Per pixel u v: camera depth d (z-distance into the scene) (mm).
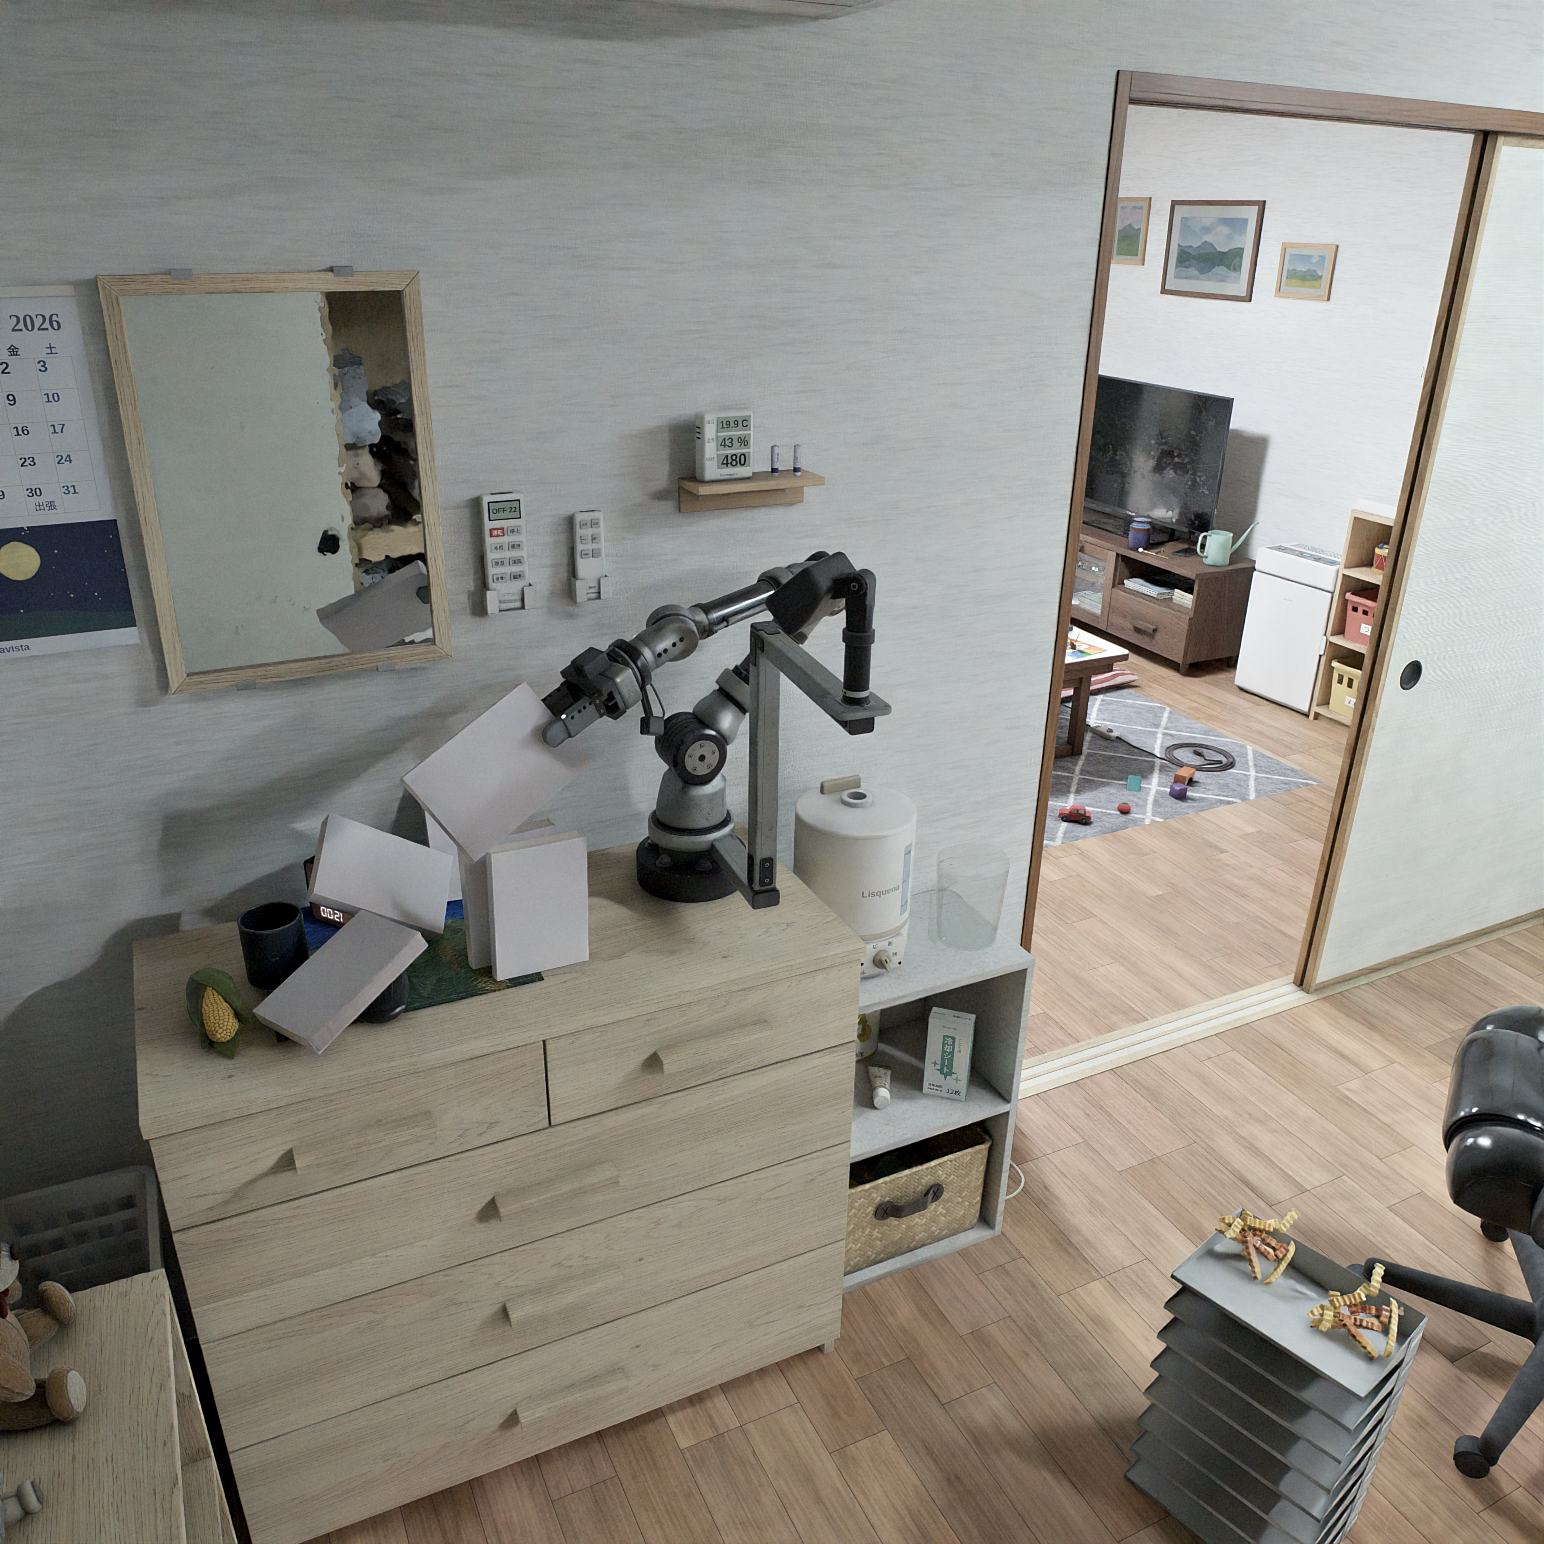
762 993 1721
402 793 1851
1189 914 3491
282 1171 1496
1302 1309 1725
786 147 1735
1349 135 4632
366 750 1802
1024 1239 2366
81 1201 1798
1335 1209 2445
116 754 1652
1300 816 4079
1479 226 2398
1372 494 4819
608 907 1847
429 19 1488
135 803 1687
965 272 1929
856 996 1801
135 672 1624
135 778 1675
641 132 1644
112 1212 1824
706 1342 1944
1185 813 4081
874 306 1885
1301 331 4985
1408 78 2159
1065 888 3617
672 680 1977
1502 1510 1859
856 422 1946
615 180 1653
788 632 1286
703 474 1808
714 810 1849
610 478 1807
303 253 1526
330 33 1449
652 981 1671
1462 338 2494
